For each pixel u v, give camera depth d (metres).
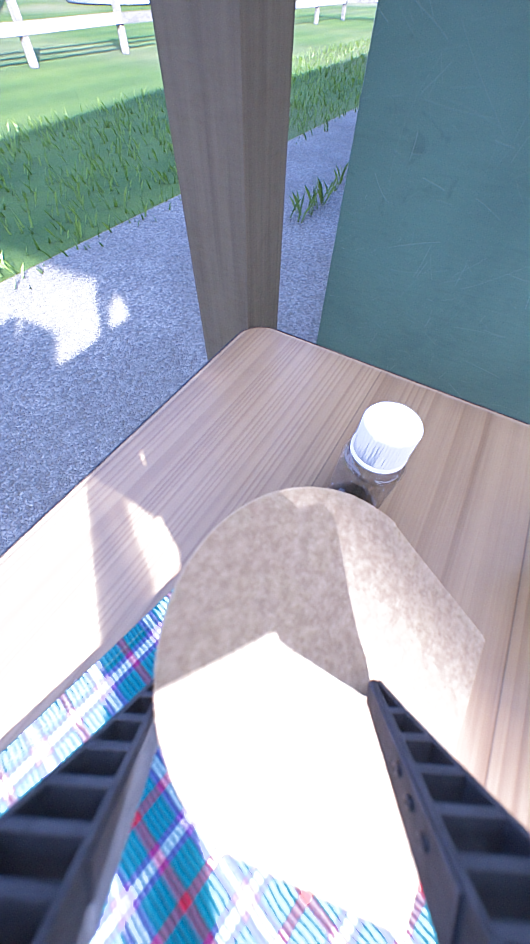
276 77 0.295
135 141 3.141
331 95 4.585
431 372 0.520
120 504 0.235
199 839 0.142
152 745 0.104
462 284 0.412
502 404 0.497
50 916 0.059
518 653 0.186
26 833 0.072
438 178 0.354
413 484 0.246
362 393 0.299
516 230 0.351
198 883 0.135
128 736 0.104
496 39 0.274
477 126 0.313
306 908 0.132
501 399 0.492
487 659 0.184
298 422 0.279
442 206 0.368
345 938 0.128
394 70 0.315
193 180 0.345
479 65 0.288
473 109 0.307
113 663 0.178
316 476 0.249
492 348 0.448
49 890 0.062
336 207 2.396
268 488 0.243
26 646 0.185
